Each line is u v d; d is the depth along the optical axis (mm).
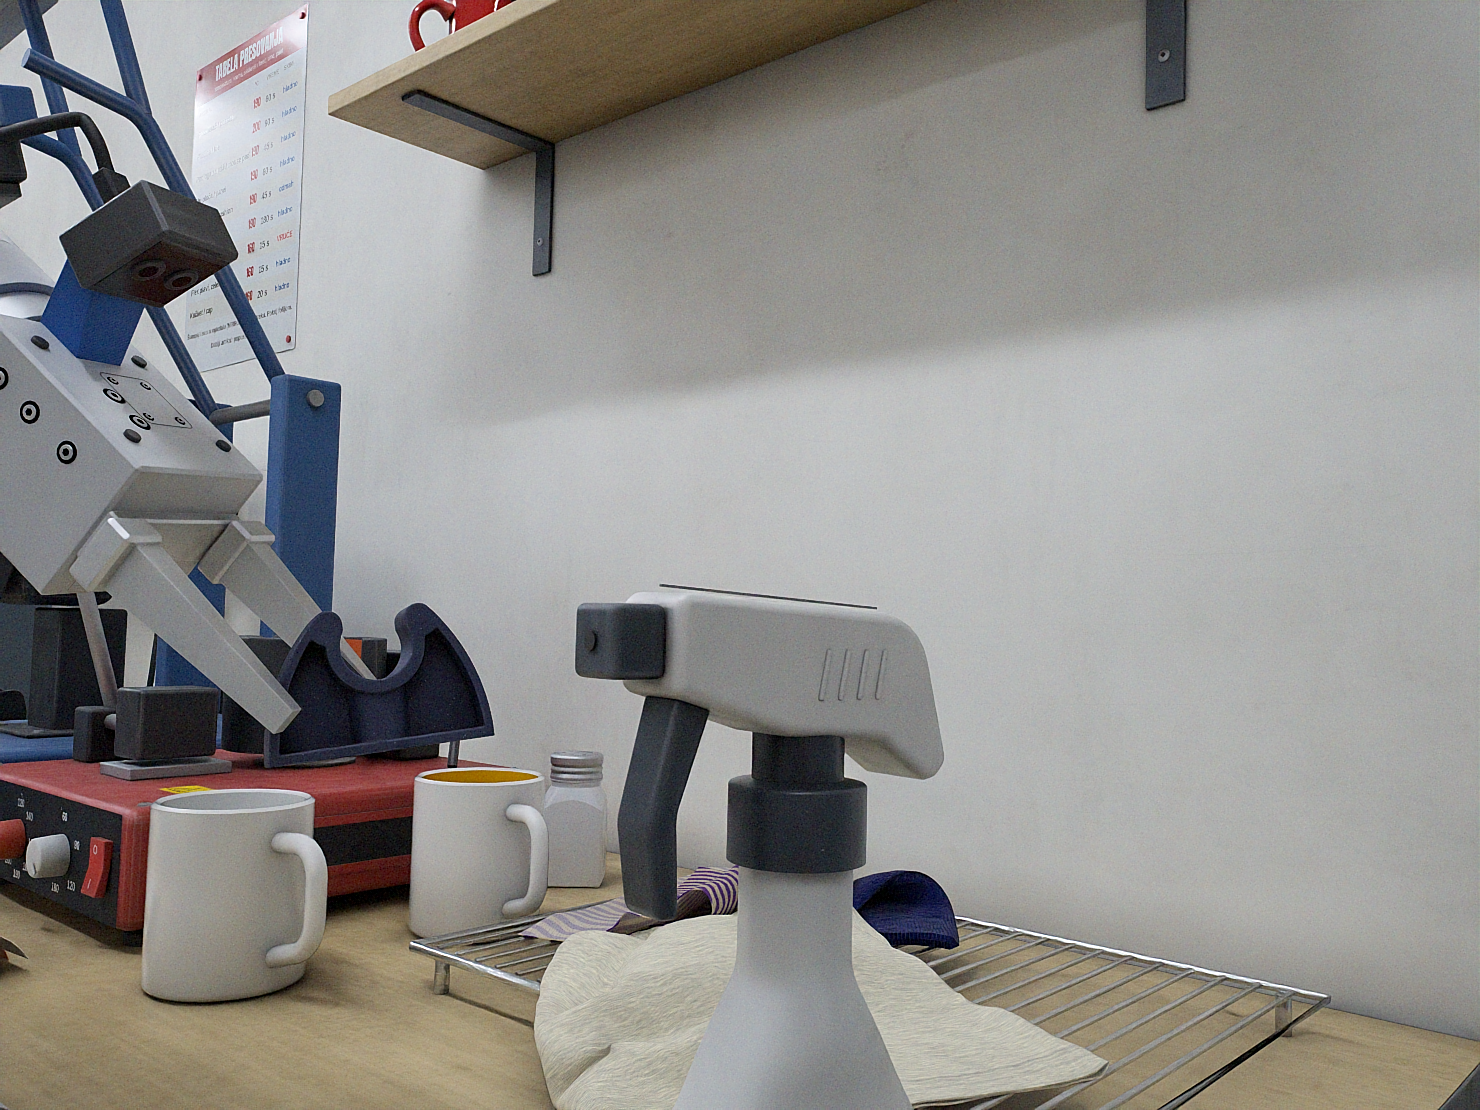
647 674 255
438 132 1132
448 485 1235
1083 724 765
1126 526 754
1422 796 638
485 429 1199
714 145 1011
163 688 856
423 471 1266
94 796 754
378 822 820
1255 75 718
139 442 441
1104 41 783
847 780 288
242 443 1535
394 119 1105
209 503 476
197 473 456
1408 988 638
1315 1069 564
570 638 1096
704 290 1009
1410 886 640
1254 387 707
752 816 277
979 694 815
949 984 680
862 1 876
